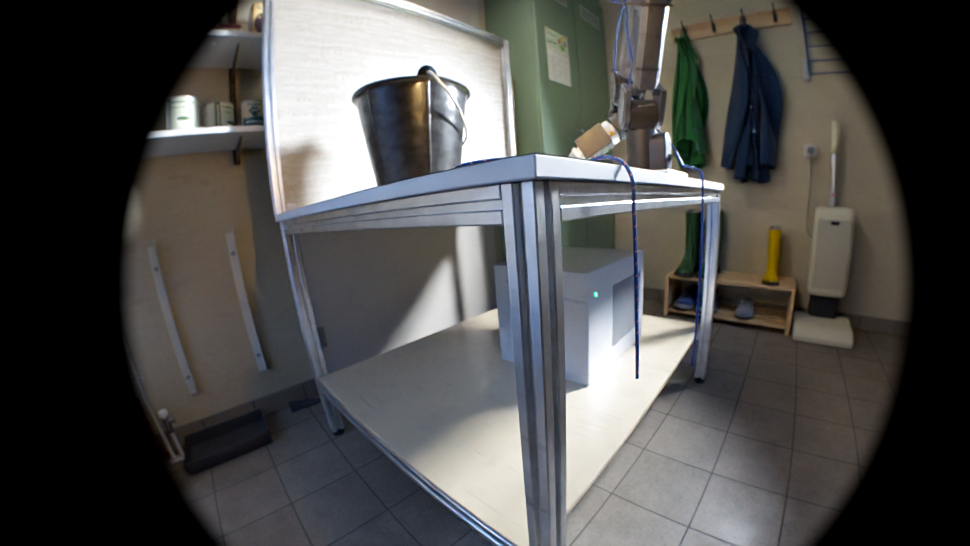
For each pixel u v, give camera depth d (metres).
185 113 0.693
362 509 0.732
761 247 1.715
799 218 1.540
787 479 0.683
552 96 1.644
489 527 0.466
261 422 1.074
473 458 0.619
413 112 0.699
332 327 1.314
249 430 1.020
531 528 0.392
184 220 0.866
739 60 1.425
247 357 1.067
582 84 1.839
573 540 0.638
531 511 0.382
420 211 0.397
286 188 0.875
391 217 0.445
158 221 0.802
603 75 2.011
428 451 0.643
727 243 1.844
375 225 0.463
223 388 1.003
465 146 1.373
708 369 1.285
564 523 0.396
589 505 0.729
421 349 1.150
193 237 0.895
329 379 0.953
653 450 0.887
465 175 0.305
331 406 1.010
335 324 1.323
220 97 0.880
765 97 1.451
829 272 1.355
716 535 0.587
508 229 0.300
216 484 0.749
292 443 0.973
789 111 1.436
